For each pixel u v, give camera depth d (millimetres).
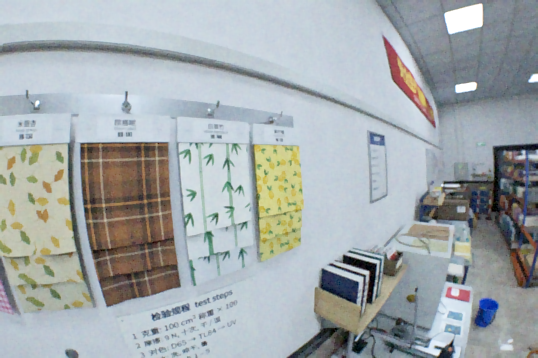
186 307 444
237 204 512
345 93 910
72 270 276
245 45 588
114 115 342
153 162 394
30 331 187
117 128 347
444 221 2789
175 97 457
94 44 315
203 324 467
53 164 268
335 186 865
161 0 417
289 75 667
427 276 894
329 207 834
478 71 2723
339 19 1017
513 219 2279
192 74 483
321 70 839
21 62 220
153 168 394
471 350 832
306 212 738
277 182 602
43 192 252
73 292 272
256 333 575
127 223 355
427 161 2718
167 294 422
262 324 597
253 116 597
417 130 2237
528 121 2896
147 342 367
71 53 297
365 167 1072
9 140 204
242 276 558
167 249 406
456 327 719
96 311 311
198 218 447
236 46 567
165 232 396
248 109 586
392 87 1568
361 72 1126
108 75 357
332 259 852
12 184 209
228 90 549
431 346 654
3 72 191
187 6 465
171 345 403
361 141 1050
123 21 364
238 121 564
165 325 403
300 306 717
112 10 342
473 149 4703
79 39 287
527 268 1148
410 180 1830
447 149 5490
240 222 514
